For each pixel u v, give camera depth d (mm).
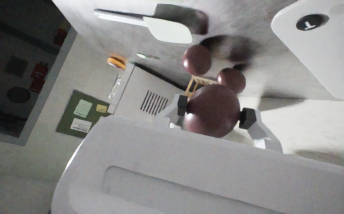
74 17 400
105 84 1798
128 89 630
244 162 91
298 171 89
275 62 224
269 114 360
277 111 345
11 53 2359
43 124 1602
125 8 252
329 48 141
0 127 2298
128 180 86
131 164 89
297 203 78
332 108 260
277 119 338
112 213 69
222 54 266
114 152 94
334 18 113
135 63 645
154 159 92
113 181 85
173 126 533
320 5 108
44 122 1603
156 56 432
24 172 1586
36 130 1584
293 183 84
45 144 1630
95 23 379
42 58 2520
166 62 448
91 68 1718
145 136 101
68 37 1591
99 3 272
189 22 217
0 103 2379
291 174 87
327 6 107
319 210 76
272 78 275
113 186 84
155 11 225
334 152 236
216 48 255
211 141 100
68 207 69
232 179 85
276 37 176
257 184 84
